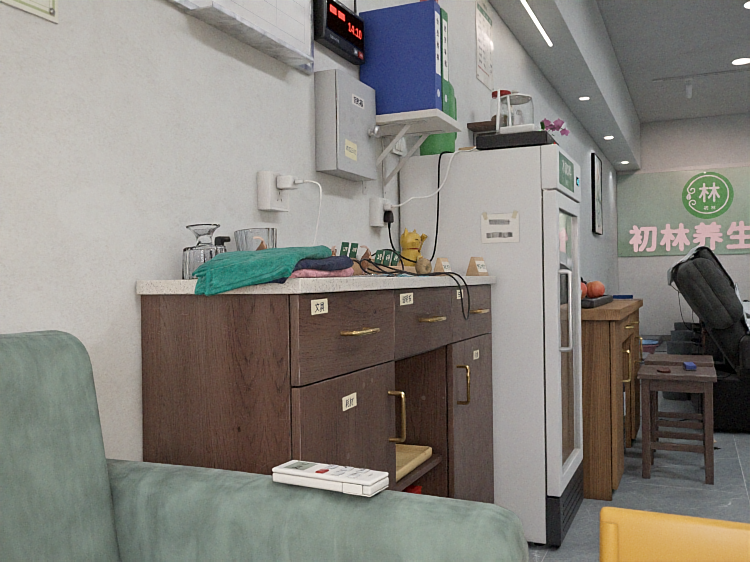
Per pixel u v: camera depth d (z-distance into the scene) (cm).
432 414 189.5
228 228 153.3
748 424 376.6
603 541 100.8
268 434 117.5
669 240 905.3
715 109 851.9
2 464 86.6
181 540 96.0
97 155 119.8
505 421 227.4
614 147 761.3
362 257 182.1
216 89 150.0
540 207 222.5
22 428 90.0
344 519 87.6
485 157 229.3
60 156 112.8
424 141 247.6
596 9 509.3
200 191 144.7
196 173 143.6
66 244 113.7
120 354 124.1
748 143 871.3
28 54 107.6
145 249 130.0
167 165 135.7
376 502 88.7
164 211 134.8
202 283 117.7
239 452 119.8
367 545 85.2
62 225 113.0
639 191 920.4
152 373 127.0
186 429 124.1
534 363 223.6
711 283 383.4
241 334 119.4
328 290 122.1
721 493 278.0
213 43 149.3
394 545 84.0
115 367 123.0
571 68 468.6
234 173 155.6
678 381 294.9
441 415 188.5
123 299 124.9
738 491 280.3
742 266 875.0
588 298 321.8
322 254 128.1
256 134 163.6
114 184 123.3
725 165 880.9
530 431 224.3
